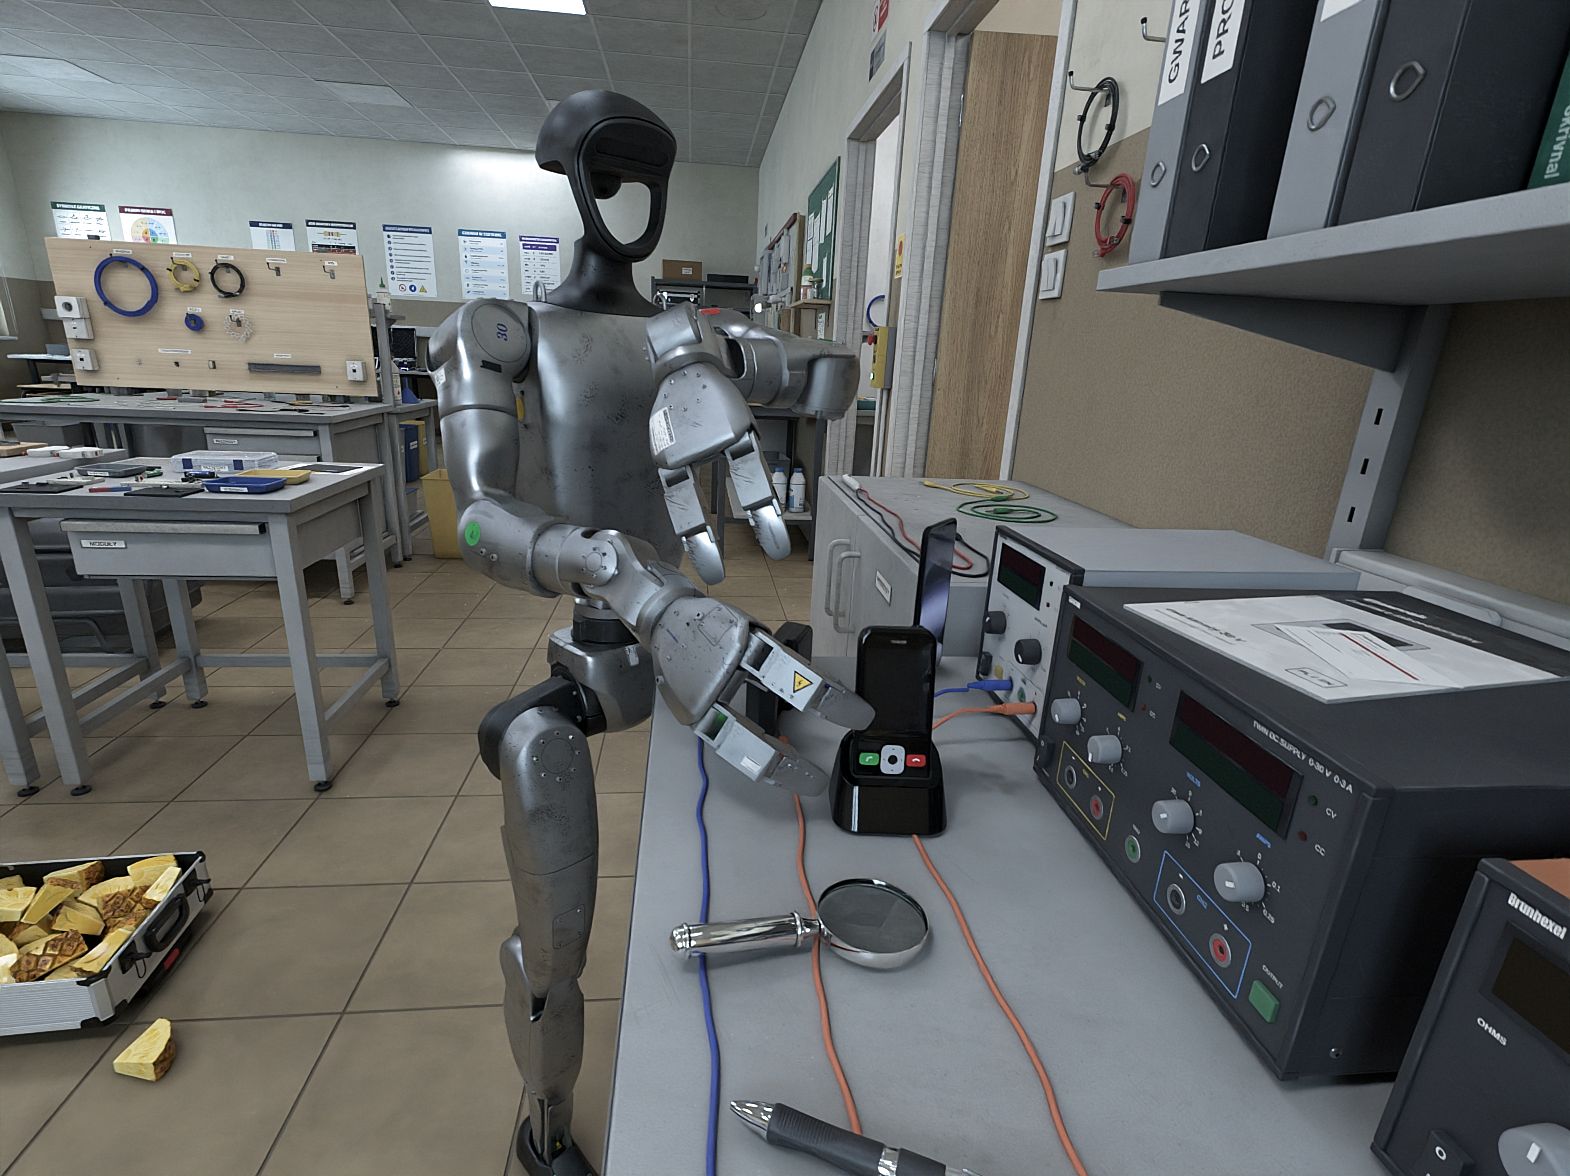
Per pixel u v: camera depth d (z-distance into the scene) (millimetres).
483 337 677
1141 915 459
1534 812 313
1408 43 420
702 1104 332
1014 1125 329
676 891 461
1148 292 723
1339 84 464
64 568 2465
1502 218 366
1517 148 414
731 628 507
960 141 2423
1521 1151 248
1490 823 312
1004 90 2363
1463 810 309
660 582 573
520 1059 968
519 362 704
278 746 2099
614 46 5143
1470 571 708
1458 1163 277
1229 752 382
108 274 3205
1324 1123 337
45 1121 1091
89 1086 1144
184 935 1404
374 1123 1110
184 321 3289
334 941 1437
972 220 2473
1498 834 314
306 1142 1079
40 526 2482
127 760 1999
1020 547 675
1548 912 253
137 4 4825
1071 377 1453
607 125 686
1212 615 496
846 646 1309
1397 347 744
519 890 856
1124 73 1285
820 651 1567
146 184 7801
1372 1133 333
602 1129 1116
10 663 2195
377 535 2190
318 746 1865
